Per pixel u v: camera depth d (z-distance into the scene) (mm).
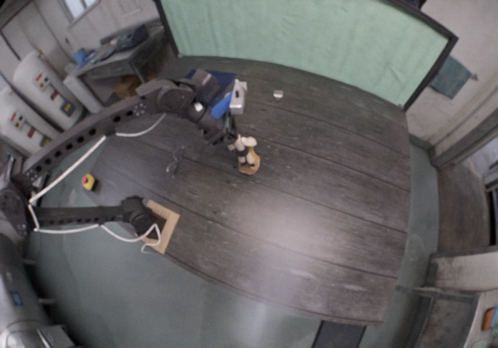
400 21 410
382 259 549
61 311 804
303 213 623
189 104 355
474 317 237
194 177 676
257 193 651
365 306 489
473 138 858
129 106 242
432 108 1079
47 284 897
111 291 1058
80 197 1391
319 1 499
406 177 665
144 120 801
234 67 926
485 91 557
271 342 982
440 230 1221
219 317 1058
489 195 1304
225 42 868
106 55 944
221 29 782
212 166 692
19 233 94
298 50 802
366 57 677
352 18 516
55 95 1132
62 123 1493
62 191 1419
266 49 859
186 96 315
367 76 773
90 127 198
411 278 1093
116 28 1012
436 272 978
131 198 450
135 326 958
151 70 1686
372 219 606
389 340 893
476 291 449
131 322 968
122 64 920
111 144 758
